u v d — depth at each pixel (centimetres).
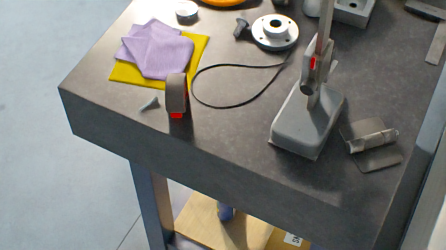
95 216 198.5
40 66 239.5
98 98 111.3
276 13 123.7
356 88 111.3
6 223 197.3
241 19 119.1
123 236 193.9
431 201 132.6
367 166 100.5
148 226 163.8
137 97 111.2
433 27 120.7
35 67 239.3
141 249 191.1
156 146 110.9
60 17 256.4
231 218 171.0
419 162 207.9
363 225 96.5
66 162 211.6
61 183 206.4
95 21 254.1
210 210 173.8
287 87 111.8
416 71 113.5
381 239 190.8
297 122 101.9
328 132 102.1
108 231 195.1
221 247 166.7
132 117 108.4
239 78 113.3
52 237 194.0
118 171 208.9
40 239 193.6
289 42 117.0
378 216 95.3
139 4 126.4
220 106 109.1
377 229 95.4
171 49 116.2
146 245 191.9
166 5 125.9
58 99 228.9
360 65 114.7
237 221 171.5
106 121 113.3
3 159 212.9
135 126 109.3
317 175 100.3
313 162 101.8
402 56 115.9
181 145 106.1
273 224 110.9
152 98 111.0
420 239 119.7
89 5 260.3
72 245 192.2
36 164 211.3
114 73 114.8
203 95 111.1
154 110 109.3
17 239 193.7
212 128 106.6
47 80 234.9
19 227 196.3
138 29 120.3
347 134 104.6
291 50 117.1
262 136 105.3
